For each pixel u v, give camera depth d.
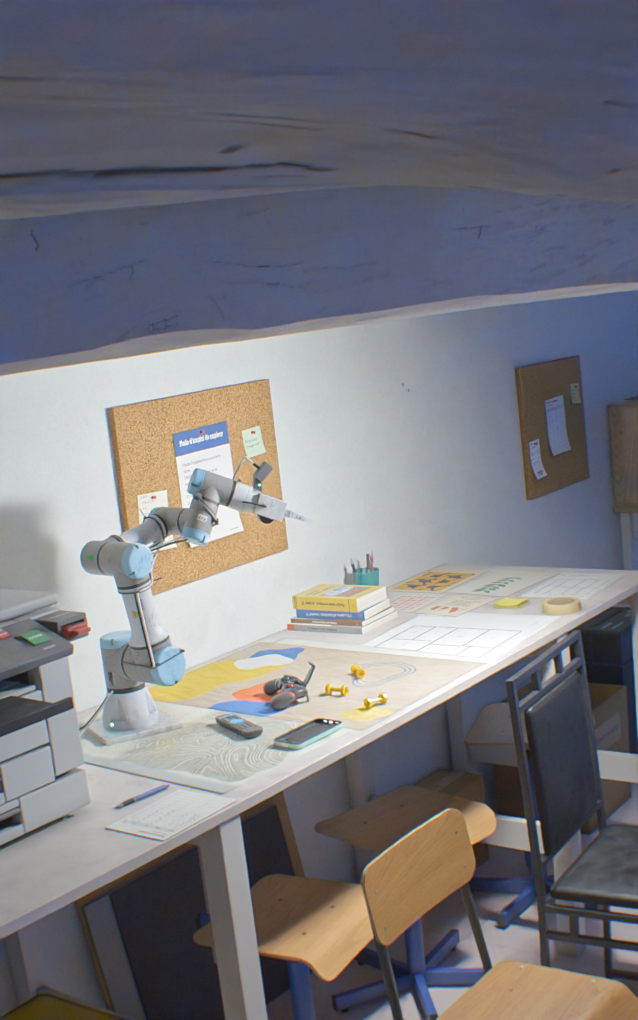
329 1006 3.549
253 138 0.349
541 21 0.290
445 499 4.472
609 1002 2.578
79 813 2.541
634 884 3.010
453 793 4.197
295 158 0.380
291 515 3.051
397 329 4.241
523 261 2.399
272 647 3.621
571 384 5.107
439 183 0.441
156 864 3.409
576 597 3.770
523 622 3.577
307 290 1.921
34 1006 2.764
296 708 3.056
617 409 5.354
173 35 0.226
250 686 3.275
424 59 0.283
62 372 3.174
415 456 4.330
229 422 3.604
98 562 2.887
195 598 3.546
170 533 3.051
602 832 3.363
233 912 2.513
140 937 3.307
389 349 4.209
